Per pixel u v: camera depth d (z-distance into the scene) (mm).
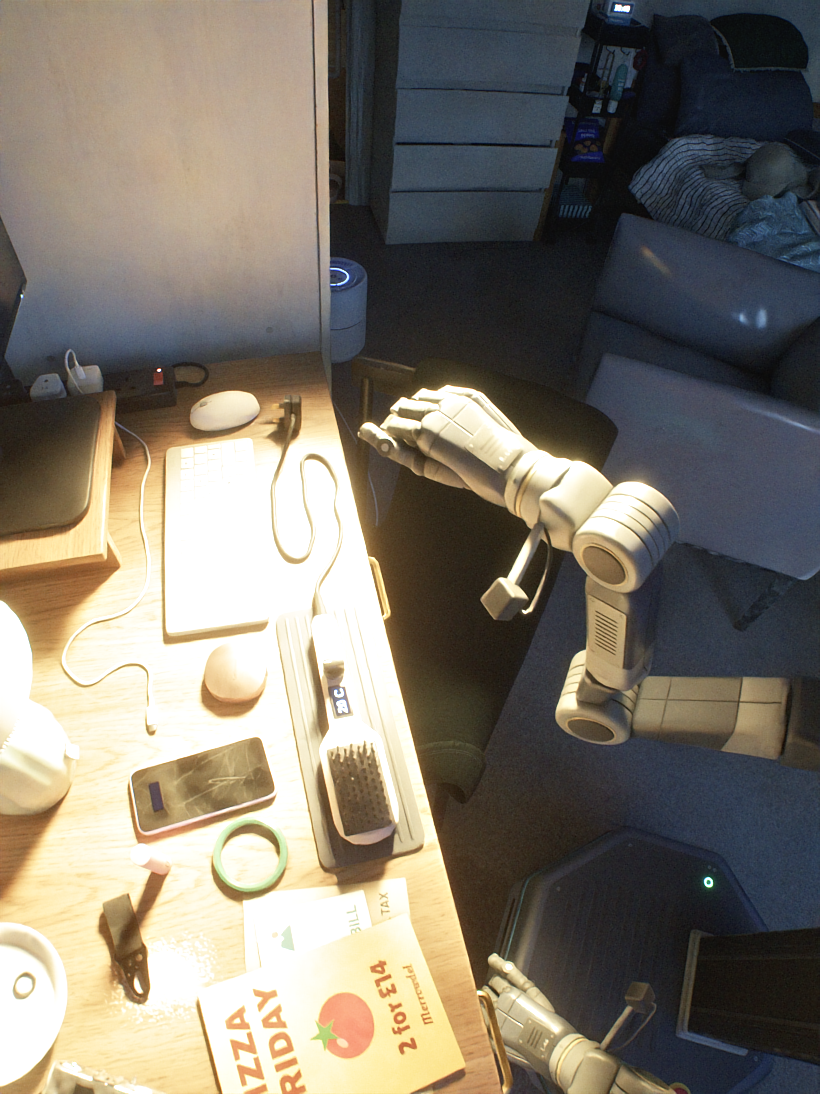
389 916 573
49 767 546
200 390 946
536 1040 640
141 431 888
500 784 1395
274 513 821
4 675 411
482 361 2209
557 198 2583
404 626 1045
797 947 748
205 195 837
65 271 869
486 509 991
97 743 636
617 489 491
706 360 1552
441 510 1025
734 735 604
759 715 594
